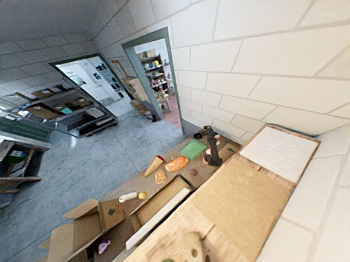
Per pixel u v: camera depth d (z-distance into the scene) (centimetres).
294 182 38.4
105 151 244.4
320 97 44.8
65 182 198.6
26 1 77.2
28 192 195.9
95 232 71.0
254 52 49.0
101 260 64.3
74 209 65.2
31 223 154.7
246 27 44.8
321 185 31.2
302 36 36.8
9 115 319.5
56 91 218.7
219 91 80.1
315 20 33.0
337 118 45.9
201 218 35.3
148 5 68.9
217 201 37.3
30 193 193.5
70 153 260.6
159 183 90.9
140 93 203.2
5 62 164.0
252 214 33.3
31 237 141.5
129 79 179.5
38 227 149.1
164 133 256.9
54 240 55.0
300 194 33.9
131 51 143.1
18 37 145.9
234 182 41.0
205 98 97.5
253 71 54.9
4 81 175.3
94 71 361.0
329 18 31.3
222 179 42.5
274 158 45.2
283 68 46.2
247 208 34.6
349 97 39.5
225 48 56.1
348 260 17.3
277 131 55.6
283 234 27.7
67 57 199.4
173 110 334.3
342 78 37.5
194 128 171.5
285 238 26.6
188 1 52.3
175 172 99.0
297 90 48.3
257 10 39.5
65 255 53.1
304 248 22.4
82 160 235.0
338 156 35.3
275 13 37.2
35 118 340.3
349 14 29.0
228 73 65.1
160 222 73.2
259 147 50.3
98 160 226.7
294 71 44.5
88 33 192.0
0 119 259.1
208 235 32.1
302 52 39.4
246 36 47.0
